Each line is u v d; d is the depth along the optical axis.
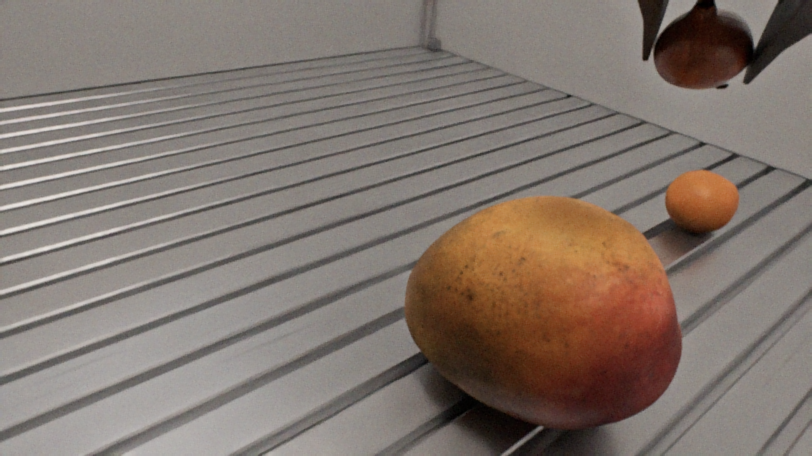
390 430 0.303
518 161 0.623
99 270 0.414
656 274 0.263
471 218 0.309
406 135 0.669
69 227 0.449
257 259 0.429
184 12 0.760
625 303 0.248
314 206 0.505
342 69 0.880
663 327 0.254
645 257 0.265
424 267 0.306
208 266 0.423
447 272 0.287
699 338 0.385
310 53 0.910
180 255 0.427
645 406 0.264
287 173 0.557
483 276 0.271
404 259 0.443
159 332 0.354
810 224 0.544
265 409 0.309
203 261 0.422
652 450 0.318
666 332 0.255
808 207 0.572
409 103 0.764
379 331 0.369
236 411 0.306
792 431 0.336
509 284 0.263
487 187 0.561
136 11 0.723
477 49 0.963
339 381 0.330
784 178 0.631
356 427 0.303
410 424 0.307
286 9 0.851
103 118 0.646
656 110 0.748
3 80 0.666
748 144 0.672
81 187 0.506
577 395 0.251
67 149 0.570
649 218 0.528
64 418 0.295
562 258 0.258
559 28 0.827
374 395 0.323
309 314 0.379
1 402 0.301
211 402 0.315
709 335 0.388
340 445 0.292
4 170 0.529
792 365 0.368
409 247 0.458
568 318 0.249
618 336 0.246
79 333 0.349
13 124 0.614
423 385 0.332
